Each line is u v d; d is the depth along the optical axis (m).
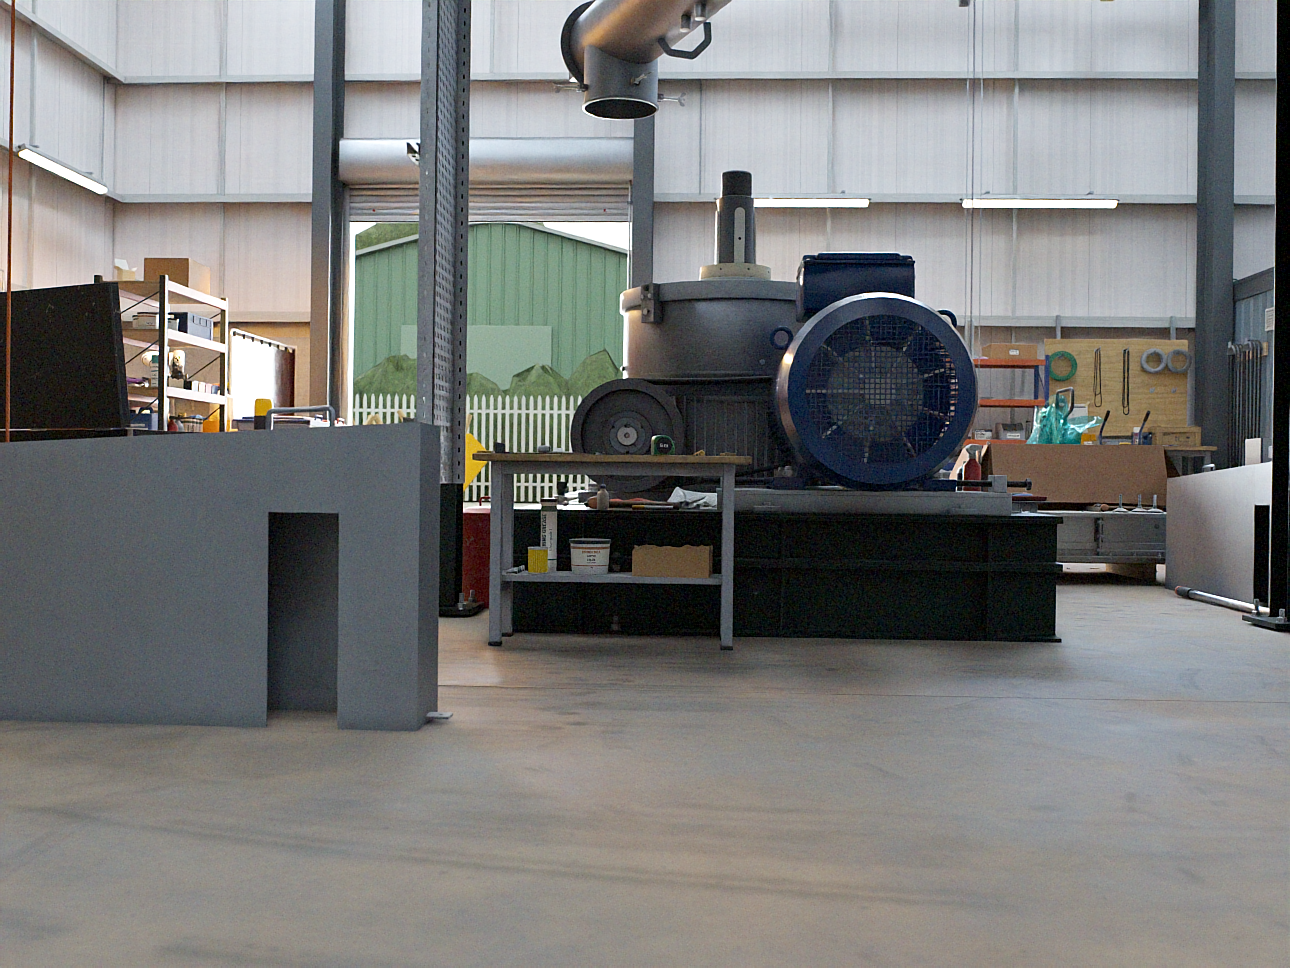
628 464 3.973
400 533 2.640
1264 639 4.385
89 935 1.450
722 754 2.461
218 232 13.743
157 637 2.670
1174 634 4.506
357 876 1.682
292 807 2.026
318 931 1.477
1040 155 13.261
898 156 13.341
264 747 2.467
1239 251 13.155
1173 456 12.893
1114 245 13.225
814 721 2.809
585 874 1.705
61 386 5.480
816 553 4.361
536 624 4.414
